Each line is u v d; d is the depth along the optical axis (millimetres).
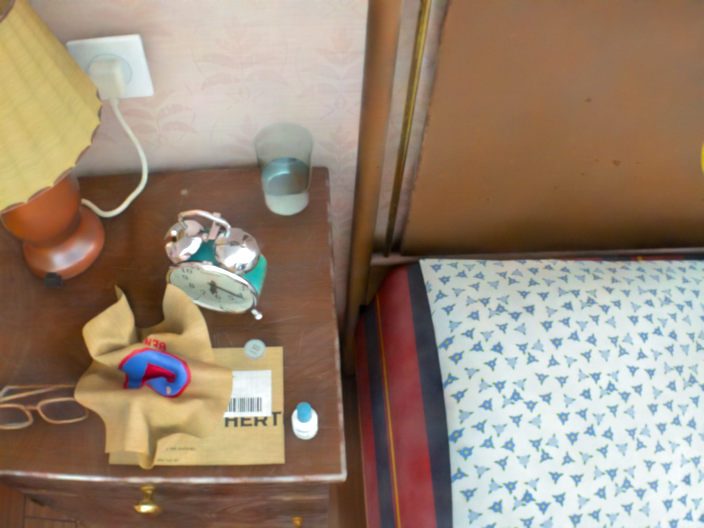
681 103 655
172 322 626
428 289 760
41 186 496
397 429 768
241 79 684
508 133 693
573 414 615
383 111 642
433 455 706
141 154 721
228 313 641
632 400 621
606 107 661
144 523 881
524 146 713
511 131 690
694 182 787
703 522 557
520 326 677
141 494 678
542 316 681
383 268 1055
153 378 603
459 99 644
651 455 591
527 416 621
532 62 603
